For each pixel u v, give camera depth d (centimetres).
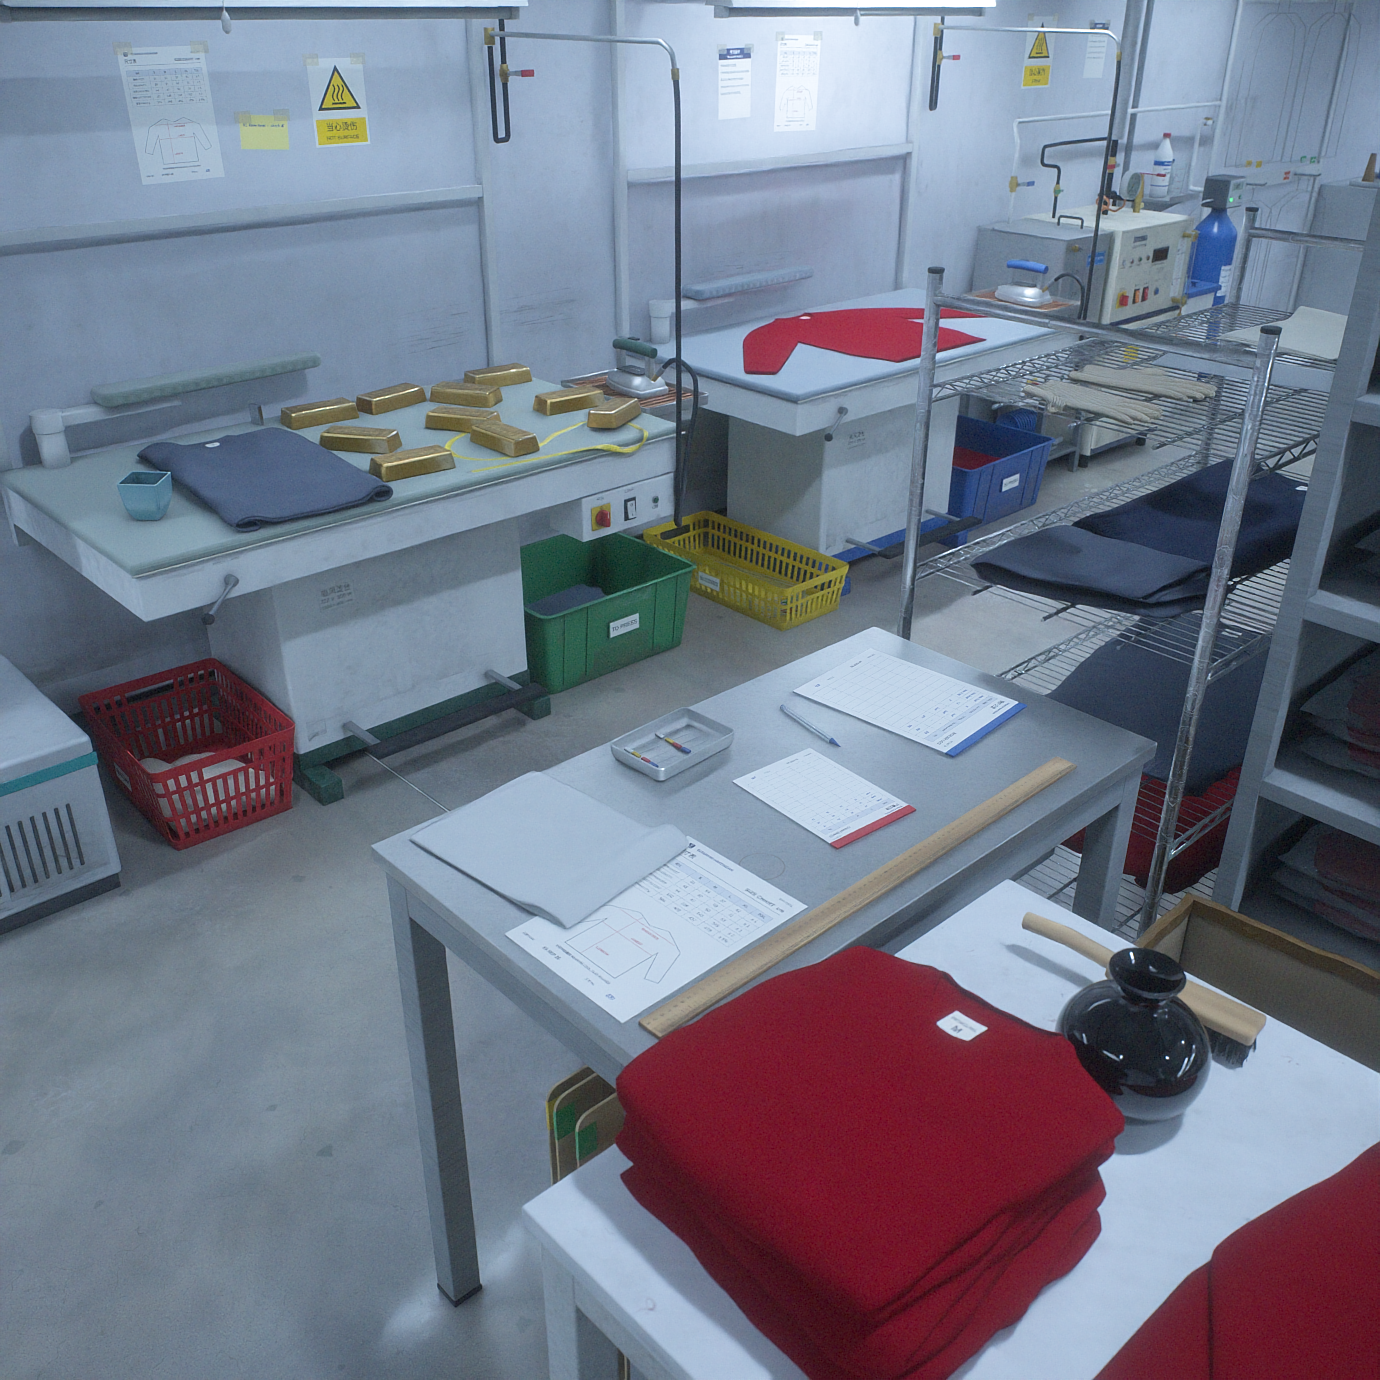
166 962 280.8
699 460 485.3
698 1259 112.6
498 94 377.8
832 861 168.8
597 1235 117.8
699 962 150.8
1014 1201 108.4
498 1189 228.5
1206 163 656.3
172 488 306.5
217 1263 214.8
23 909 288.9
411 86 359.1
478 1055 257.2
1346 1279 112.3
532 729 370.6
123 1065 253.9
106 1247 217.3
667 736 195.9
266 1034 261.8
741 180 451.8
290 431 333.3
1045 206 576.8
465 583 353.1
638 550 424.9
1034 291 497.4
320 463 315.1
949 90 508.0
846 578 452.9
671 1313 110.9
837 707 204.5
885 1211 105.4
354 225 361.9
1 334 311.3
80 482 309.6
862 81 474.6
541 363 421.2
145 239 325.9
